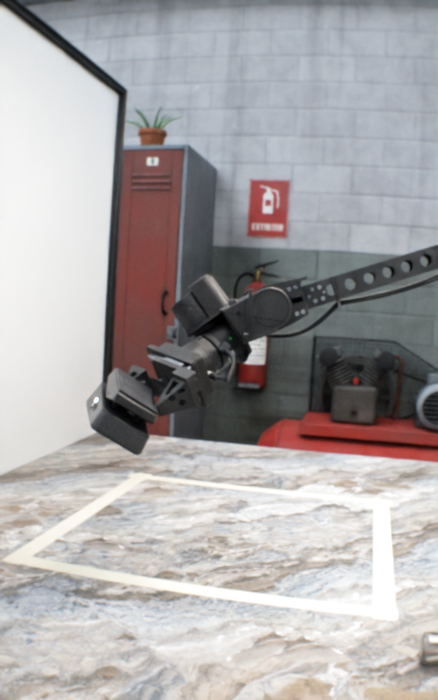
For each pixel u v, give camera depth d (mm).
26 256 1463
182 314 921
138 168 2914
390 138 3176
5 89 1296
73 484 1394
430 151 3138
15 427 1472
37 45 1395
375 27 3141
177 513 1251
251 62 3296
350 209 3250
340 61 3196
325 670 708
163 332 2946
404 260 883
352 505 1356
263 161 3326
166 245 2913
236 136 3346
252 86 3306
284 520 1243
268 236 3346
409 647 762
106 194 1870
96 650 725
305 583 953
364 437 2845
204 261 3279
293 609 865
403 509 1338
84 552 1022
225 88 3338
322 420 2994
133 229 2941
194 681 675
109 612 824
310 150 3269
